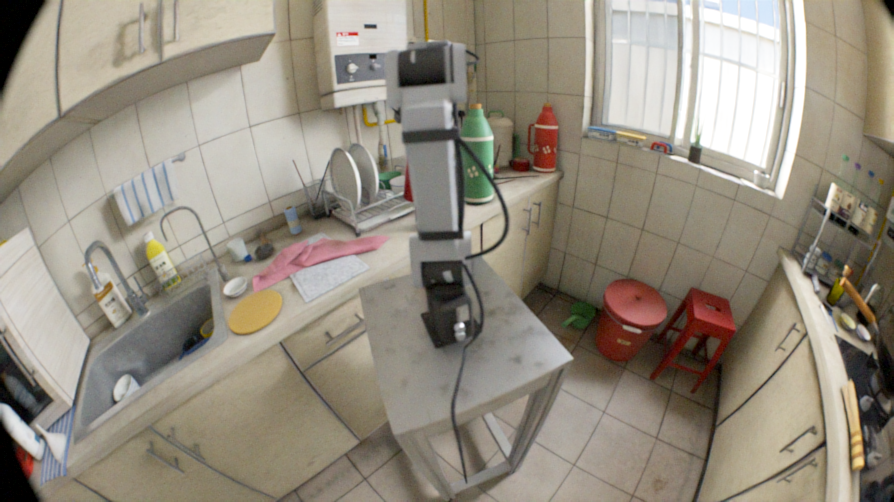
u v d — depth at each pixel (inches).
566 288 67.32
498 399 14.62
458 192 14.37
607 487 28.88
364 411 33.35
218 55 16.20
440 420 13.28
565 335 56.97
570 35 38.58
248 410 19.37
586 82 42.35
